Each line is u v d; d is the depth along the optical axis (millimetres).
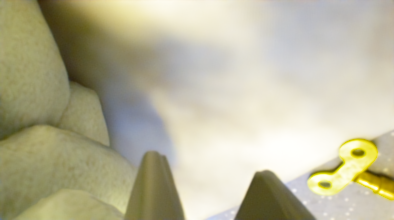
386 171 223
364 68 176
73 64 203
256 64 185
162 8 173
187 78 198
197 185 257
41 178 138
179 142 232
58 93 173
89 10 179
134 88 208
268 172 69
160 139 233
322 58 177
